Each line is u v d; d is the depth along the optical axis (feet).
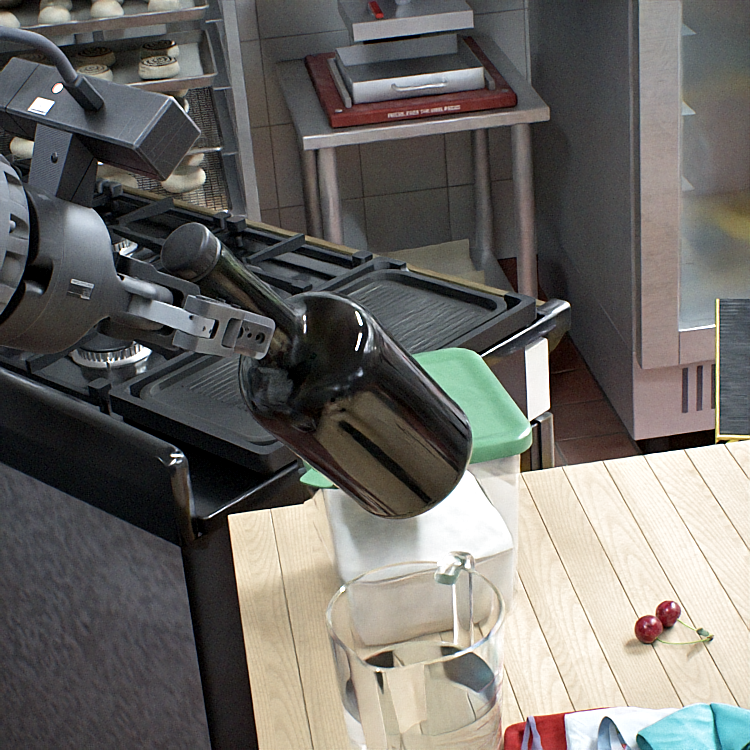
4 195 2.362
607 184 10.871
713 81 12.765
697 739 4.263
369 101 11.068
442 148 13.062
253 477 5.864
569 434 11.947
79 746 6.840
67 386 6.442
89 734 6.737
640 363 10.722
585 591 5.006
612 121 10.532
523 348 6.707
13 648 6.907
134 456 5.684
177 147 2.468
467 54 11.571
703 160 13.035
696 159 13.023
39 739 7.072
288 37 12.505
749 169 13.126
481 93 11.073
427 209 13.263
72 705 6.741
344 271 7.437
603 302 11.416
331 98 11.231
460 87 11.118
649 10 9.696
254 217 10.490
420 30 10.955
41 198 2.498
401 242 13.351
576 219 11.877
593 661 4.699
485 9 12.632
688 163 13.027
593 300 11.698
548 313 6.794
